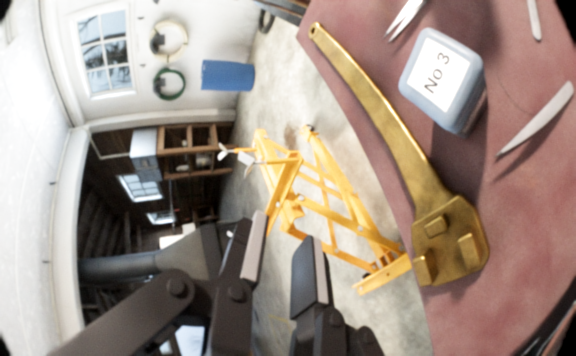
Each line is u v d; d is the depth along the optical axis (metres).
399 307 0.753
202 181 4.388
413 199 0.161
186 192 4.795
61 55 0.866
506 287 0.071
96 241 3.301
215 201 5.898
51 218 0.999
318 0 0.255
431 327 0.141
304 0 0.301
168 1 1.304
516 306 0.054
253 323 3.659
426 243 0.146
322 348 0.051
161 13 1.376
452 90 0.069
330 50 0.242
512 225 0.076
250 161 0.557
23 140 0.569
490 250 0.095
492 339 0.067
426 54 0.077
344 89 0.246
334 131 1.117
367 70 0.206
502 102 0.077
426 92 0.083
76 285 1.091
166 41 1.682
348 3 0.205
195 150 2.658
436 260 0.135
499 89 0.077
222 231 2.917
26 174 0.647
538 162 0.051
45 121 0.951
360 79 0.205
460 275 0.110
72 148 1.571
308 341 0.063
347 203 0.800
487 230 0.100
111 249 4.159
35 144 0.793
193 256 2.349
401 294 0.750
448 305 0.127
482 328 0.083
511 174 0.078
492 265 0.091
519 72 0.053
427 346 0.565
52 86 0.972
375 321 0.887
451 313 0.122
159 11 1.345
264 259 2.442
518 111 0.064
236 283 0.057
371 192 0.916
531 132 0.051
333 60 0.238
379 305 0.870
